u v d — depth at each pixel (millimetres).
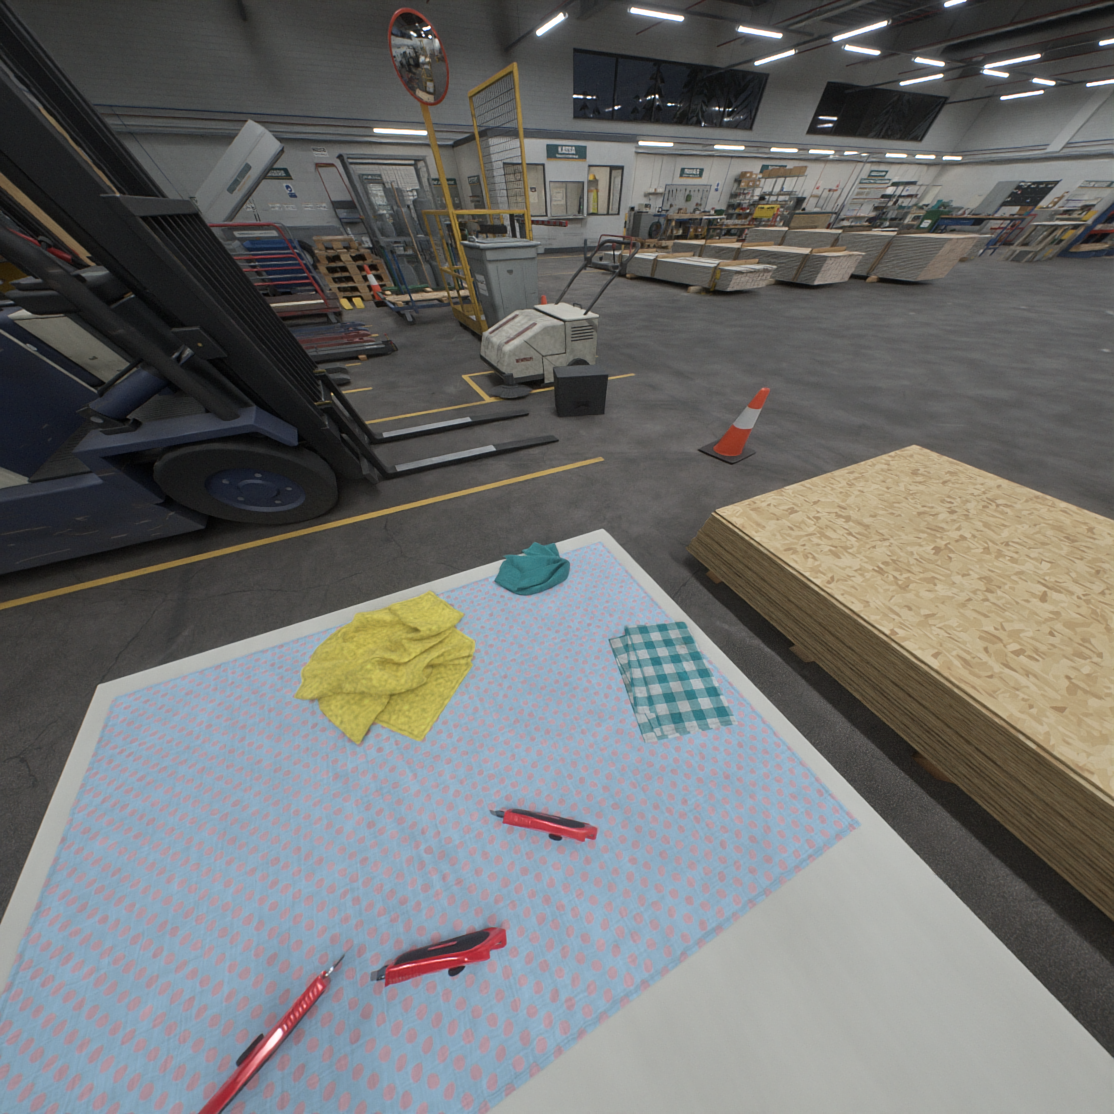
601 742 541
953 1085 330
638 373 2998
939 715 767
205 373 1151
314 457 1443
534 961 385
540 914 411
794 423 2299
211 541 1527
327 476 1451
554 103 9533
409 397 2659
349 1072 337
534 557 801
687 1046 346
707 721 560
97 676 1089
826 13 8360
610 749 534
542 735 549
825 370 3018
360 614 661
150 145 7723
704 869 438
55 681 1079
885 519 1064
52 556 1270
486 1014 360
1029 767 654
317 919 409
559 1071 337
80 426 1367
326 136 8421
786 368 3061
